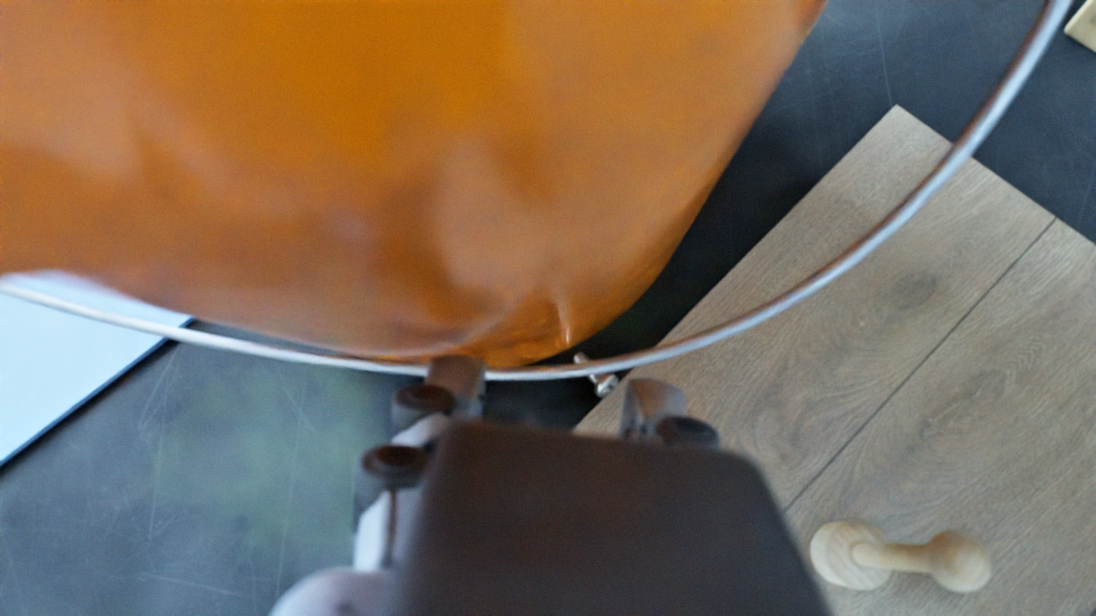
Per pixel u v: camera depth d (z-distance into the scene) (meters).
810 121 0.310
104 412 0.308
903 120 0.303
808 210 0.296
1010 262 0.281
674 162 0.120
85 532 0.293
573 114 0.078
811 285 0.173
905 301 0.281
